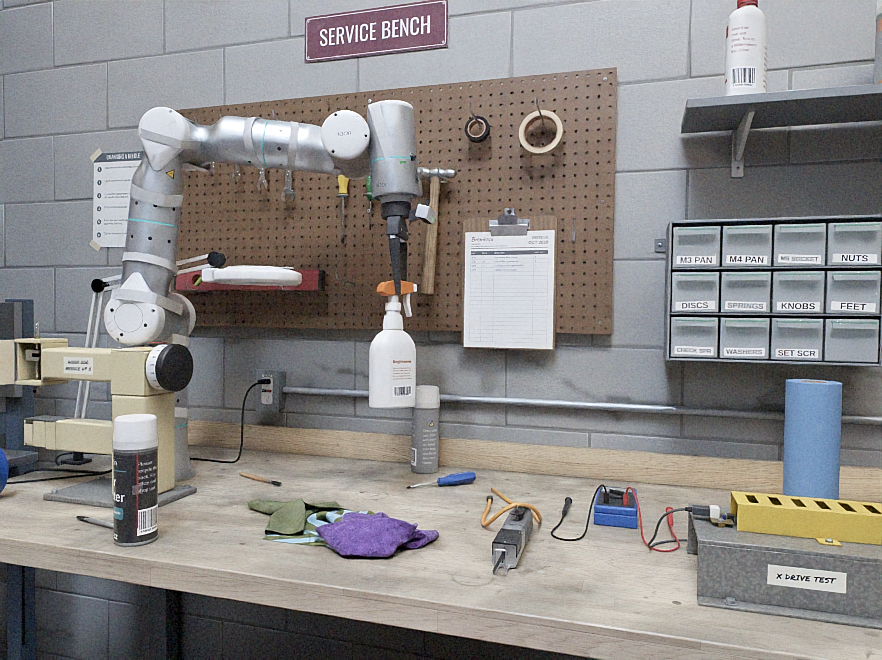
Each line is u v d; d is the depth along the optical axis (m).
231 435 1.806
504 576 0.942
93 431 1.316
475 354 1.621
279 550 1.034
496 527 1.160
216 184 1.800
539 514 1.140
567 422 1.558
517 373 1.591
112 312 1.357
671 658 0.772
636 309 1.506
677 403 1.484
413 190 1.332
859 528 0.864
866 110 1.277
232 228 1.788
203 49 1.833
